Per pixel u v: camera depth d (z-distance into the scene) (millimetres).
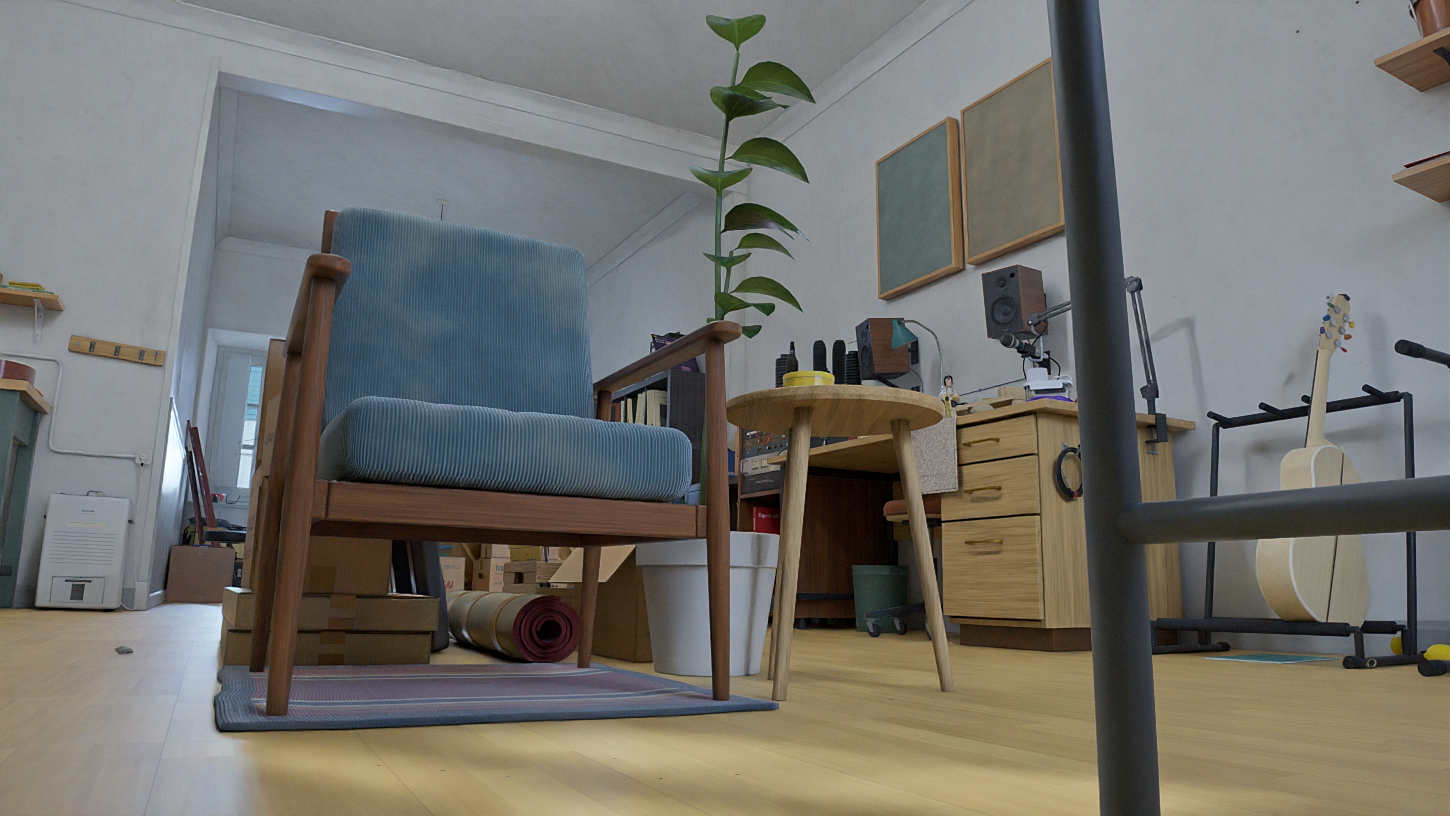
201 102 4672
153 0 4568
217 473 7941
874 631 3522
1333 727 1183
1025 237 3847
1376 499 311
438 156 6350
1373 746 1028
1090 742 1076
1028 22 4051
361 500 1199
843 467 4217
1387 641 2514
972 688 1685
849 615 4258
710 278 6545
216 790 734
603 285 8449
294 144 6182
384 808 701
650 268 7523
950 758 969
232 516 7597
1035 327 3631
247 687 1350
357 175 6658
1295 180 2912
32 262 4205
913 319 4539
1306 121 2896
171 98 4606
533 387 1771
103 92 4458
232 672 1562
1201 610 3043
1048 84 3821
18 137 4251
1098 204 431
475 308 1790
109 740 929
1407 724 1199
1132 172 3482
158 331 4419
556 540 1829
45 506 4082
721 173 2008
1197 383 3151
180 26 4668
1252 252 3020
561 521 1322
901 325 4159
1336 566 2321
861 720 1251
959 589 3034
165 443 4358
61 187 4309
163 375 4400
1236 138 3111
